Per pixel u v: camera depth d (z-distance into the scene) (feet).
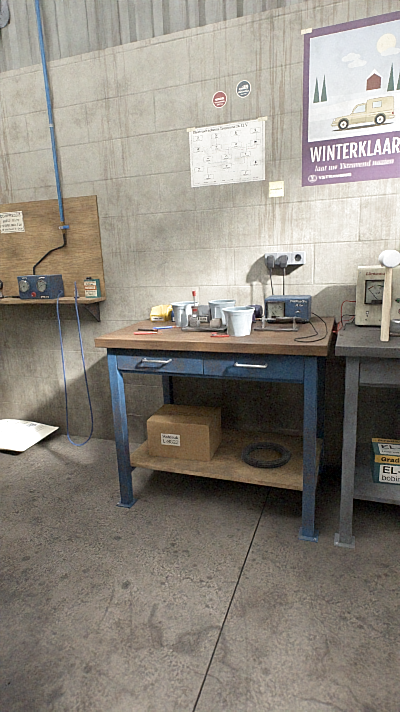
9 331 10.251
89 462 8.963
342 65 6.716
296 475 6.686
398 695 4.103
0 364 10.595
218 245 8.049
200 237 8.130
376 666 4.389
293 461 7.125
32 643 4.824
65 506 7.425
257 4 7.000
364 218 7.115
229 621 4.987
